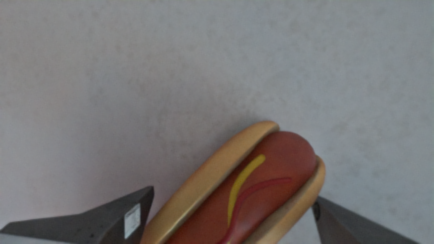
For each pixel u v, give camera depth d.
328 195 0.119
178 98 0.133
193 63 0.128
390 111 0.108
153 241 0.113
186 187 0.111
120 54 0.138
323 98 0.114
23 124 0.163
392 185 0.111
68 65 0.148
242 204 0.099
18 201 0.172
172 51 0.131
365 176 0.113
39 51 0.152
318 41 0.112
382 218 0.114
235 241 0.104
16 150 0.167
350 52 0.109
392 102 0.107
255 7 0.117
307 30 0.113
